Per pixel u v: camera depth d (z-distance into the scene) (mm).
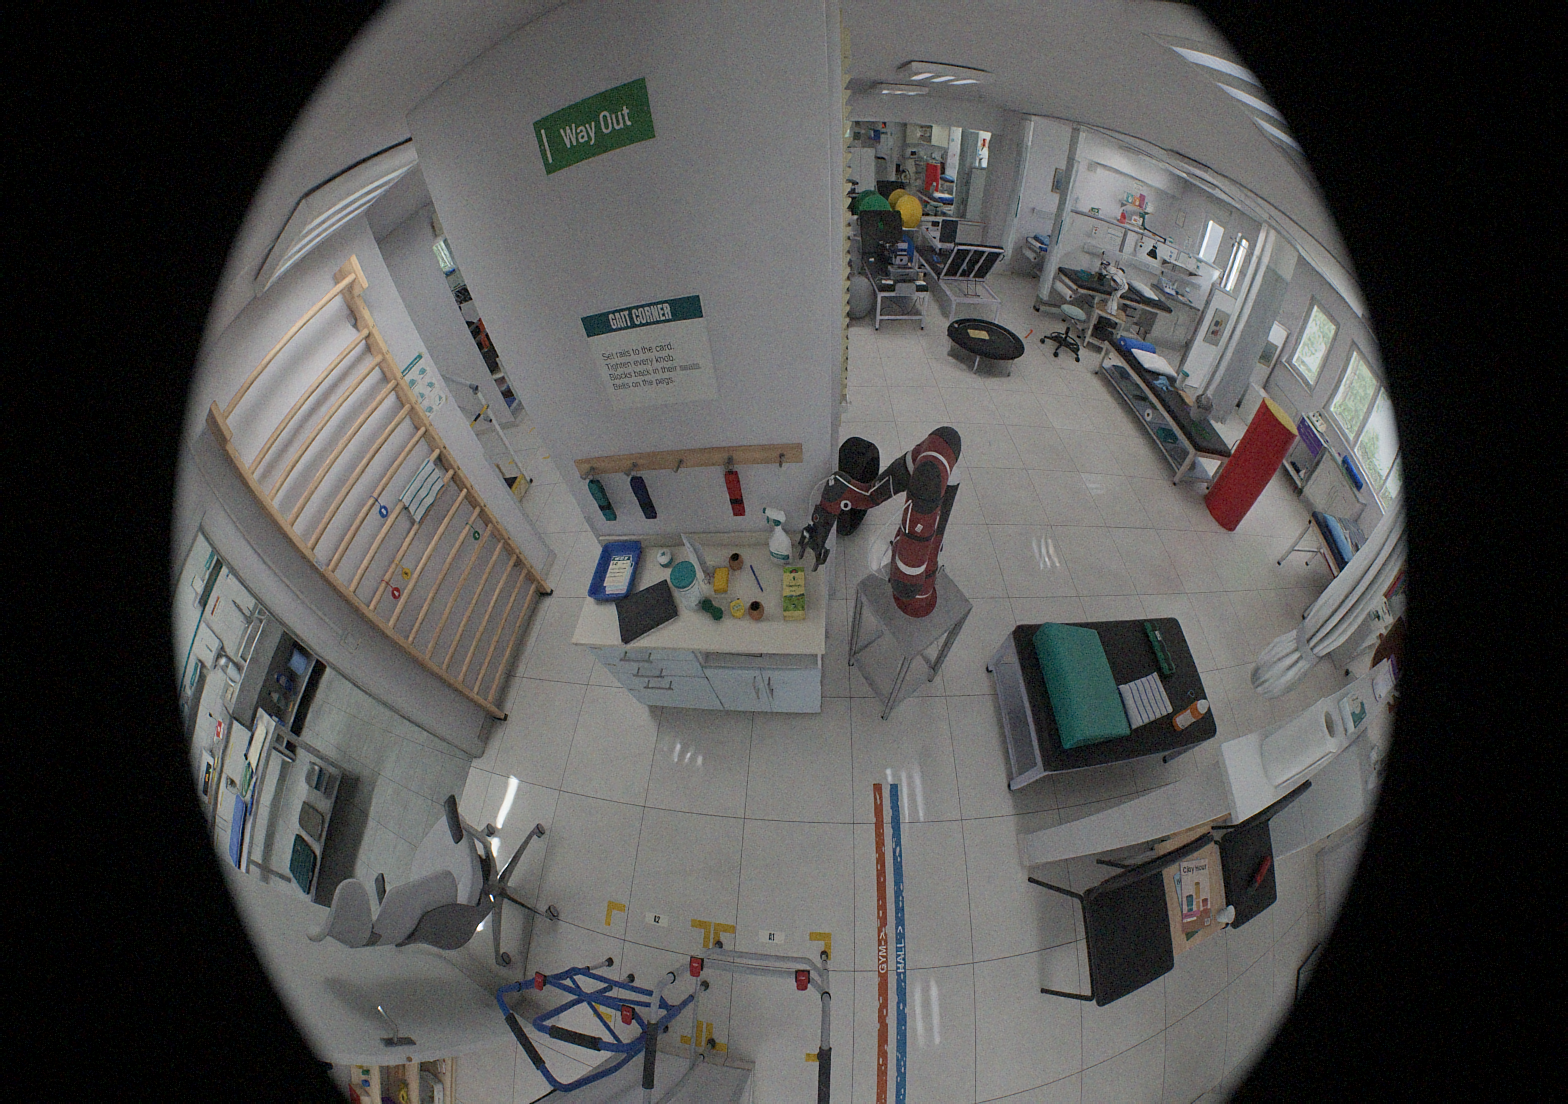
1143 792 1623
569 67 548
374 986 653
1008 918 1453
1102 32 479
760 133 701
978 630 2294
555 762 2028
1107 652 1643
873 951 1465
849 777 1908
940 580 1660
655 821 1844
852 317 4819
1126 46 480
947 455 962
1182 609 2180
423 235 2448
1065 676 1466
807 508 1579
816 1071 1198
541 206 781
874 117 4500
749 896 1636
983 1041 1174
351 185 500
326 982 443
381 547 1413
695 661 1628
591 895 1640
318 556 1047
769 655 1682
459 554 1958
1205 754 1628
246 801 873
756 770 1964
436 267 2716
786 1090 1157
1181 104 652
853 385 3928
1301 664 468
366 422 1270
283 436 812
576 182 752
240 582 637
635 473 1479
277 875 1042
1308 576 2086
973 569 2546
